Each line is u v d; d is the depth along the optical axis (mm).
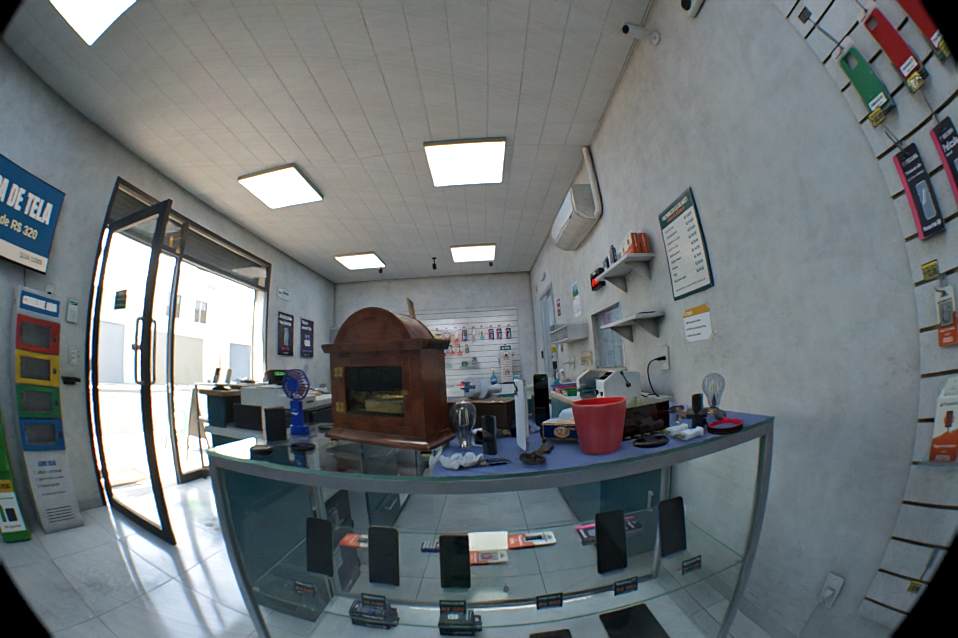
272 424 679
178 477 1921
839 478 411
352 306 6067
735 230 970
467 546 632
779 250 752
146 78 1030
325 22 1183
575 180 2922
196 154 1914
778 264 763
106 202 1385
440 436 672
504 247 4778
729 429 475
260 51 1240
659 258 1589
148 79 1046
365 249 4513
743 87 737
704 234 1174
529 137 2328
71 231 1065
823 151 488
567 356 3670
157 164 1840
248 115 1706
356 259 4767
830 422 504
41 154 626
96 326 1286
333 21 1189
